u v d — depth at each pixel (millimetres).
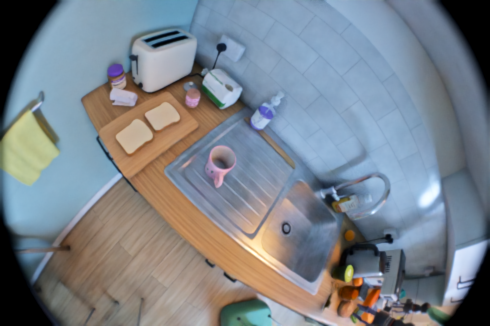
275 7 363
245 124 686
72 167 512
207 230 451
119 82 423
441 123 258
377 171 534
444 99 214
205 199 483
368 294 654
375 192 593
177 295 925
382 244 740
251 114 720
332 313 501
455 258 148
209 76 566
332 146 608
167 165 464
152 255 977
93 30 220
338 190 728
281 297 454
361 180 555
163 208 415
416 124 330
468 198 173
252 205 556
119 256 840
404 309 373
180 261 1060
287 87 560
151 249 993
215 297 1045
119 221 946
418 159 380
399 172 464
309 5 309
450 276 176
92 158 642
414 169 409
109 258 789
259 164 639
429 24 88
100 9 180
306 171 745
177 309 866
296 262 720
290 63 489
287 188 650
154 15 371
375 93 379
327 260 605
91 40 242
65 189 515
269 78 575
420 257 561
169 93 547
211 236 449
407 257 644
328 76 444
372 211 398
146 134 439
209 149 563
